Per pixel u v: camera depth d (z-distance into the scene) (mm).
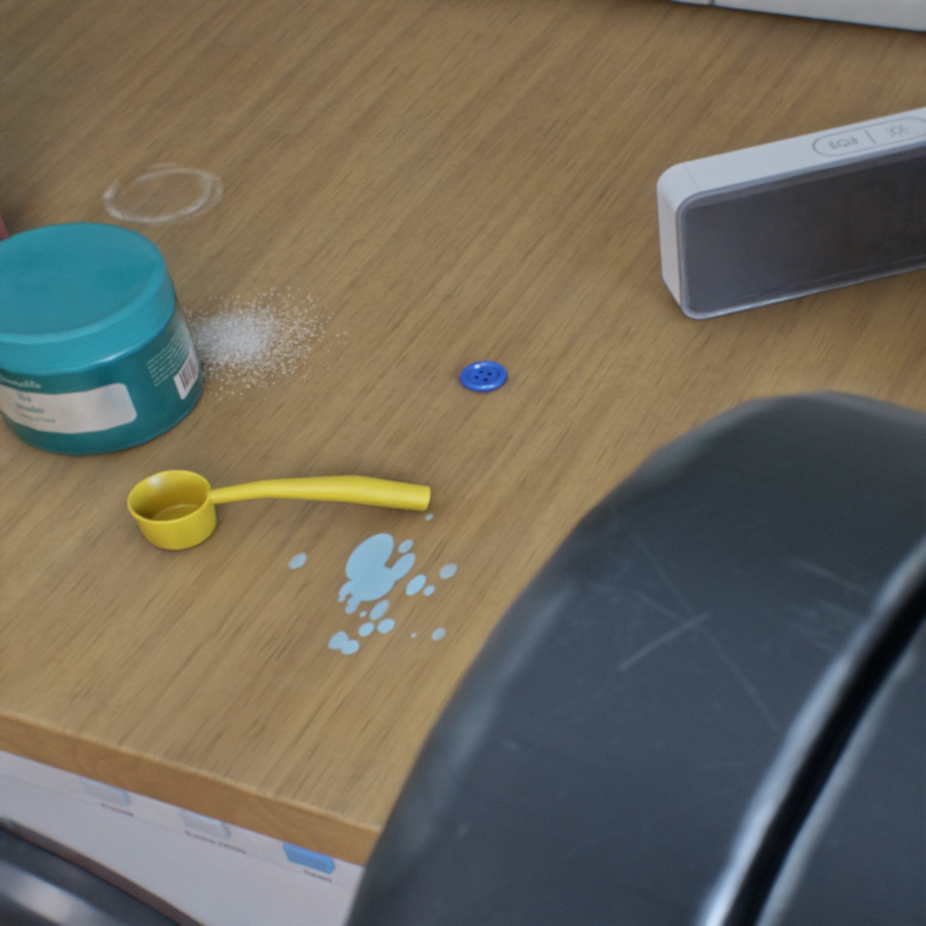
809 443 150
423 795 134
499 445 863
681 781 127
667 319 915
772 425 153
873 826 122
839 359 880
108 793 906
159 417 883
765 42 1081
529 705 133
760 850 125
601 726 131
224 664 784
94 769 784
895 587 134
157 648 795
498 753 132
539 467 849
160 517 849
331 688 769
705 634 133
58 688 785
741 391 871
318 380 910
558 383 889
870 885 121
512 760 131
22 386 854
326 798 729
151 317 849
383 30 1136
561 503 831
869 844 122
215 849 931
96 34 1167
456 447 865
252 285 970
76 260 868
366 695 764
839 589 134
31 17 1189
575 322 921
